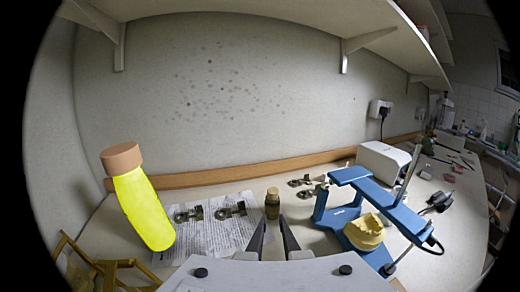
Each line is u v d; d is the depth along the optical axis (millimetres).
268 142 417
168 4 175
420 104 811
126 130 258
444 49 462
